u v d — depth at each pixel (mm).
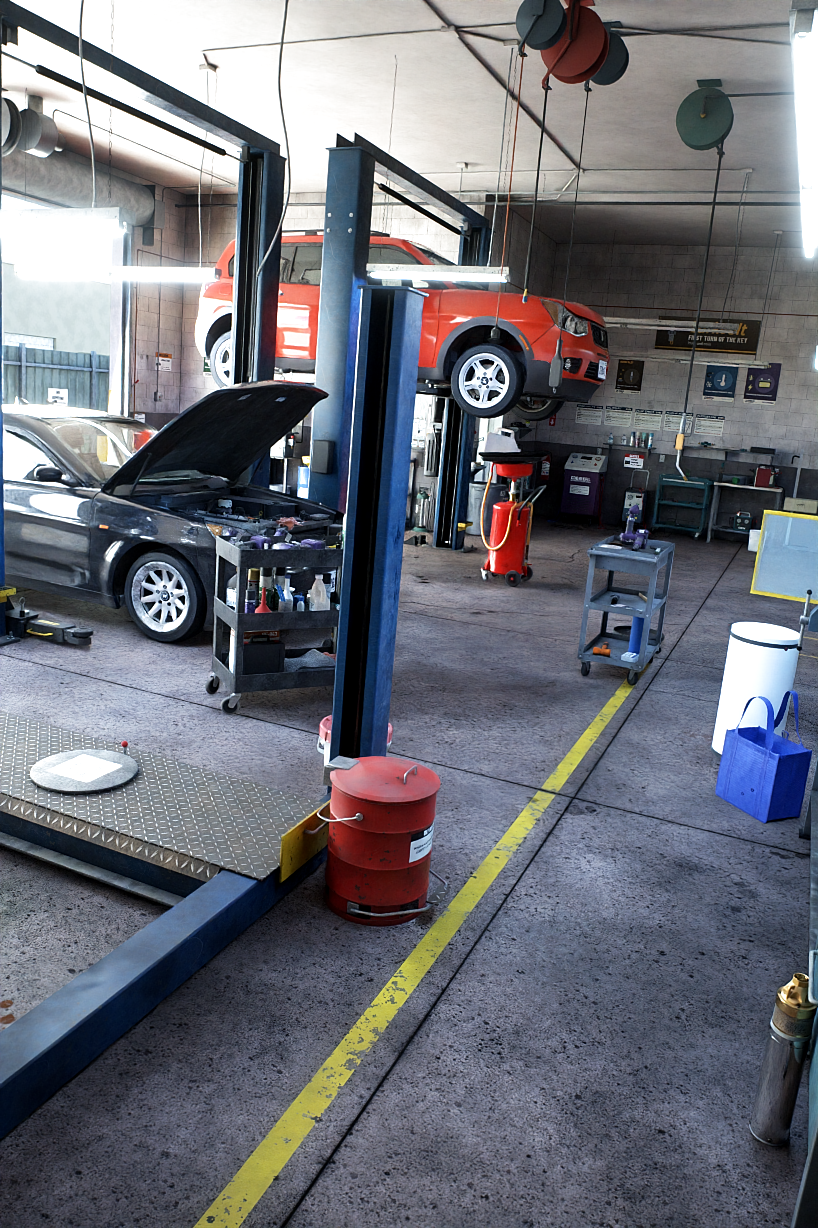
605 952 2918
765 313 13207
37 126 8769
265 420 6693
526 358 7687
